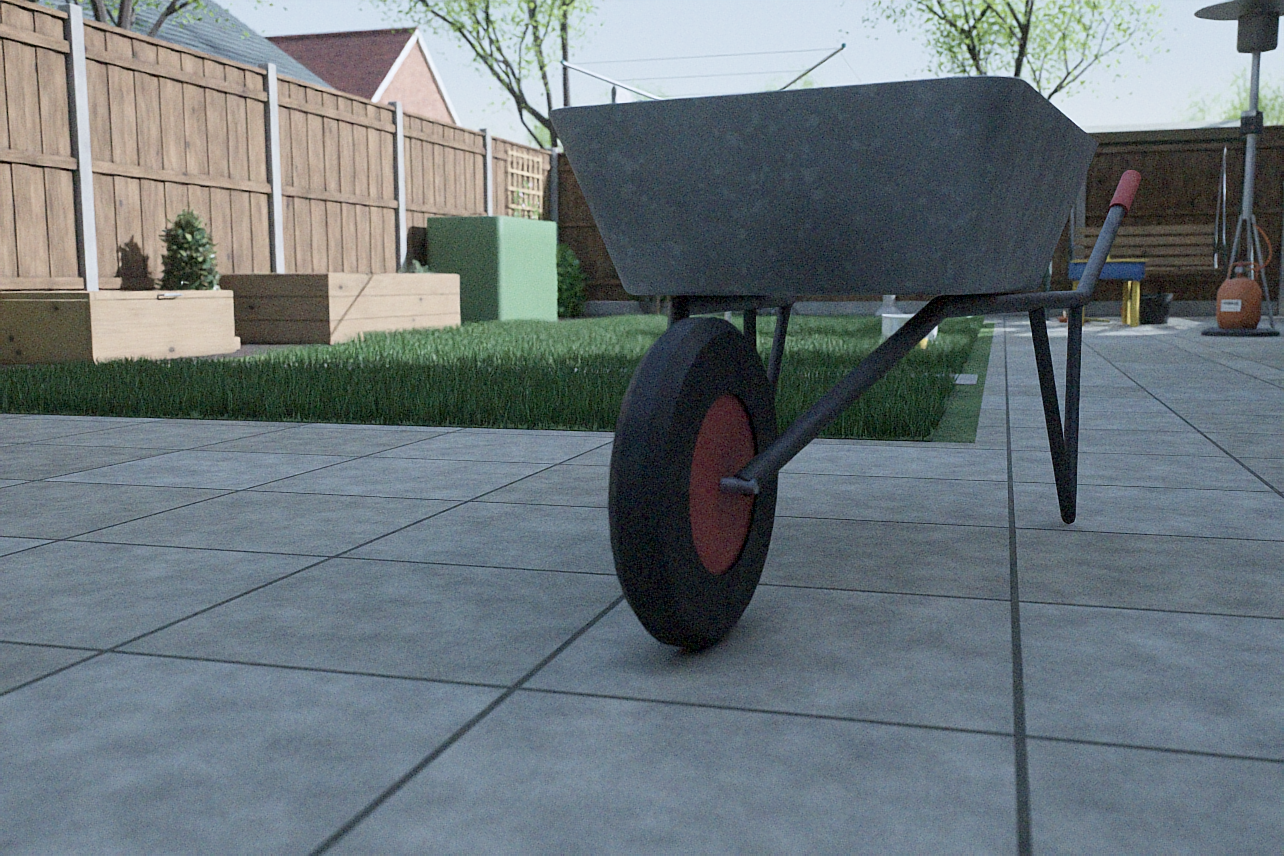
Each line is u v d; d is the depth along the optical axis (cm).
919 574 158.7
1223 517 195.8
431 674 119.2
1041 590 150.3
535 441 293.0
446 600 146.8
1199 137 1173.8
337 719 107.1
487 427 319.7
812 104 131.8
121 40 715.9
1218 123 1103.5
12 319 583.0
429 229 1065.3
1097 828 85.3
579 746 100.5
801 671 119.5
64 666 122.6
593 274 1396.5
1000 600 145.7
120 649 128.1
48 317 577.2
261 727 105.3
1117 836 84.1
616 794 91.1
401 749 100.1
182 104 769.5
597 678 117.7
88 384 415.5
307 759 98.2
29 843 84.0
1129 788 91.9
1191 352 632.3
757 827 85.5
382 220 1019.4
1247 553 170.2
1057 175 164.3
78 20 676.4
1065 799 90.0
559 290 1329.1
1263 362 554.2
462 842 83.5
